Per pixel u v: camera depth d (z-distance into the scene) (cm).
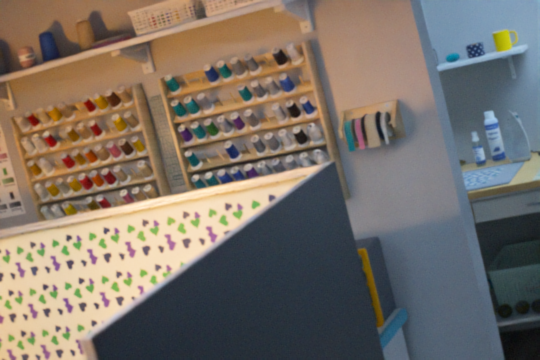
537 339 550.7
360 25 348.0
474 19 546.5
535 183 481.1
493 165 541.0
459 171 355.5
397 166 353.8
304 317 255.3
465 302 355.2
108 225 322.1
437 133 346.3
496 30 543.6
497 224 565.6
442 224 352.3
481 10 544.2
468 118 559.1
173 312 200.4
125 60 382.7
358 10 347.1
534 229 558.7
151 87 381.2
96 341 175.9
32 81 399.4
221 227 309.5
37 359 341.9
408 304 362.9
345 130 348.1
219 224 309.5
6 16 397.6
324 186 283.0
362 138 346.2
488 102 553.3
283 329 243.3
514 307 517.6
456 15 549.6
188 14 364.4
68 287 331.7
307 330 255.5
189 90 370.6
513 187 485.3
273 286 242.7
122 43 356.4
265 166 364.1
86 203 394.1
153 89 381.1
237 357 220.4
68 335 335.6
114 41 364.7
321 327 263.6
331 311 271.4
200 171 381.2
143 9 355.1
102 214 319.8
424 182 351.5
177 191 386.4
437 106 346.0
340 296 278.9
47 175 399.9
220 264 221.3
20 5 394.2
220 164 372.2
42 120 394.2
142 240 319.2
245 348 224.4
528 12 535.5
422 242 356.3
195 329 206.7
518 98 547.0
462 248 351.6
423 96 345.4
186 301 205.6
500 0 539.4
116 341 181.2
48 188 398.3
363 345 287.7
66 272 330.8
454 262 353.6
